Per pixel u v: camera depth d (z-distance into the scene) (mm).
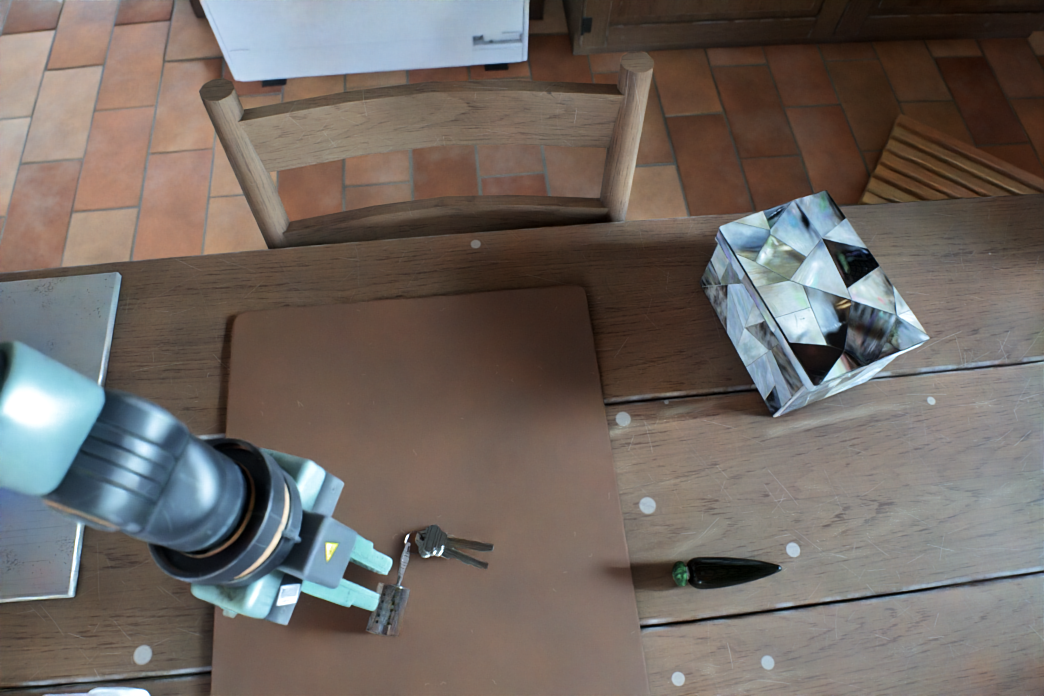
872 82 1805
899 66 1833
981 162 1674
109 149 1651
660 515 561
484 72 1780
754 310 570
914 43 1873
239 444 344
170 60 1778
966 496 573
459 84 567
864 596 541
